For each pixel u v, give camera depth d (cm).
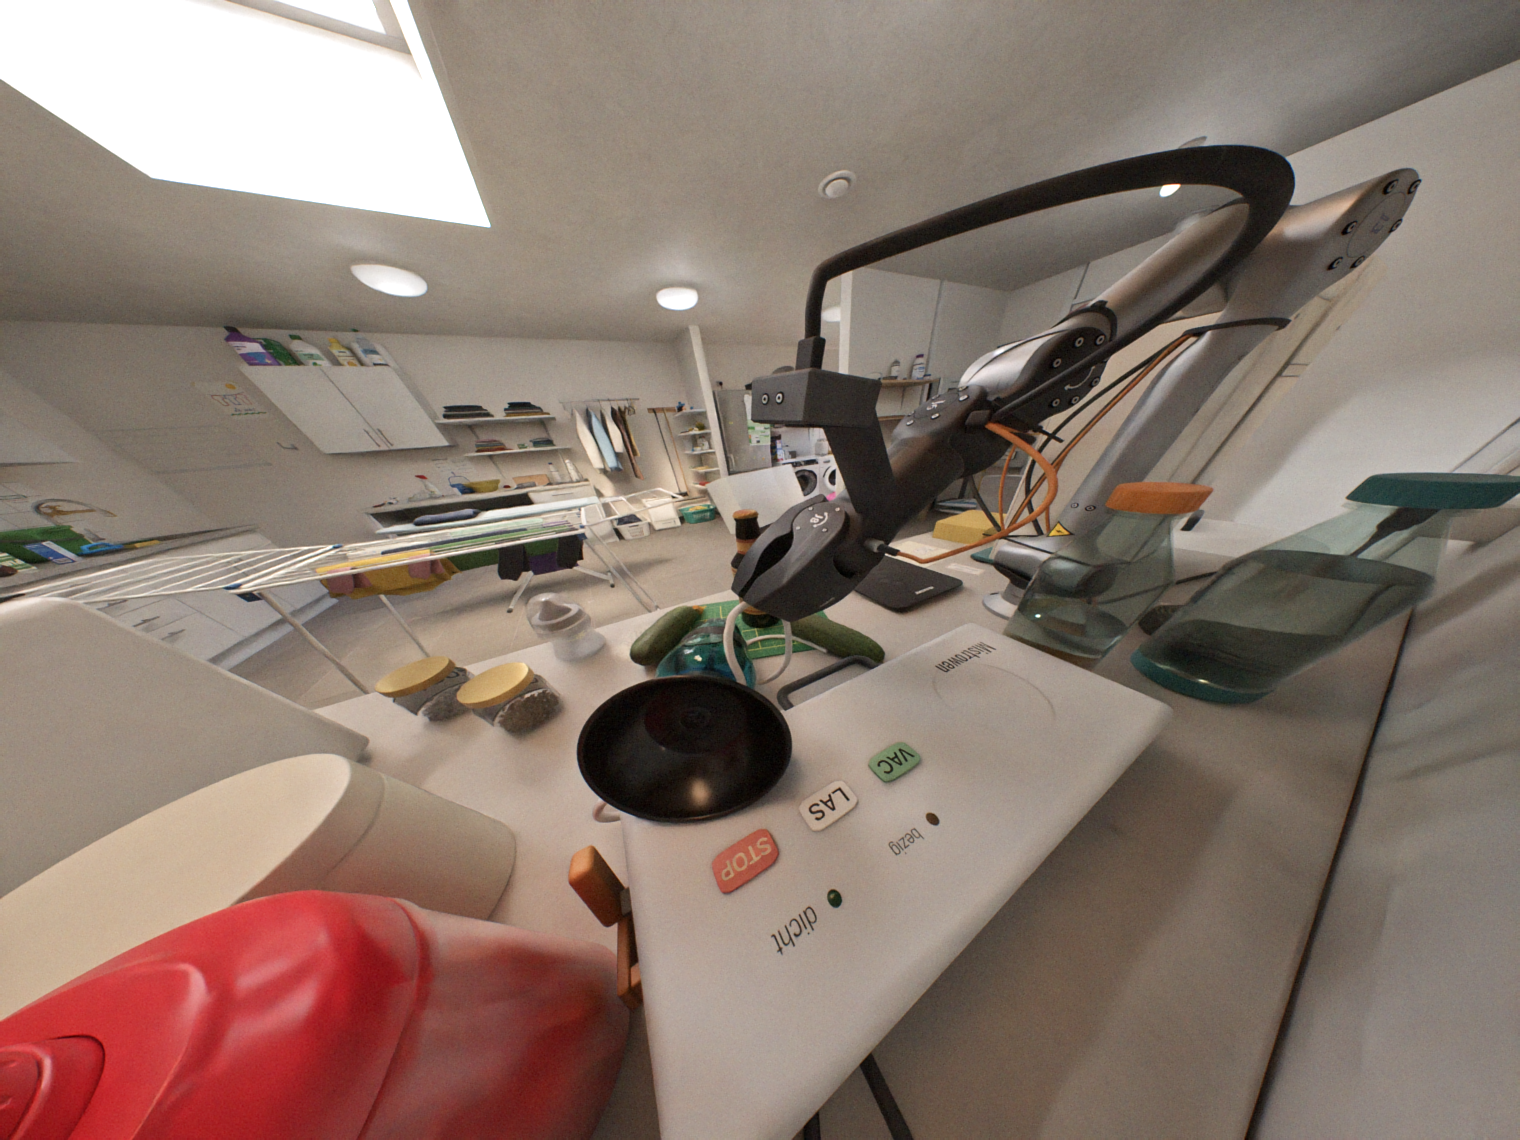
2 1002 9.3
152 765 19.0
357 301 196.8
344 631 212.8
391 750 31.9
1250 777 23.1
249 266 156.3
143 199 115.6
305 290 180.4
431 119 124.2
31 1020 5.7
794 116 107.2
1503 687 20.7
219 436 235.6
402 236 145.6
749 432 360.7
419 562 104.1
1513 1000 10.5
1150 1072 13.3
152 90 100.7
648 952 13.4
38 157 98.4
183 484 239.4
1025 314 275.8
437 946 8.4
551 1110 10.1
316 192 121.3
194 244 139.1
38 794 15.5
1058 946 16.6
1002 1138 12.3
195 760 20.6
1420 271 87.1
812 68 93.5
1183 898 17.8
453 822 19.2
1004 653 28.4
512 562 116.6
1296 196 95.9
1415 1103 10.2
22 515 171.4
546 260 173.2
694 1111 10.1
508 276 184.9
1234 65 103.7
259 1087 5.2
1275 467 117.6
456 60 84.1
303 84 110.3
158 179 107.7
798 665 38.5
